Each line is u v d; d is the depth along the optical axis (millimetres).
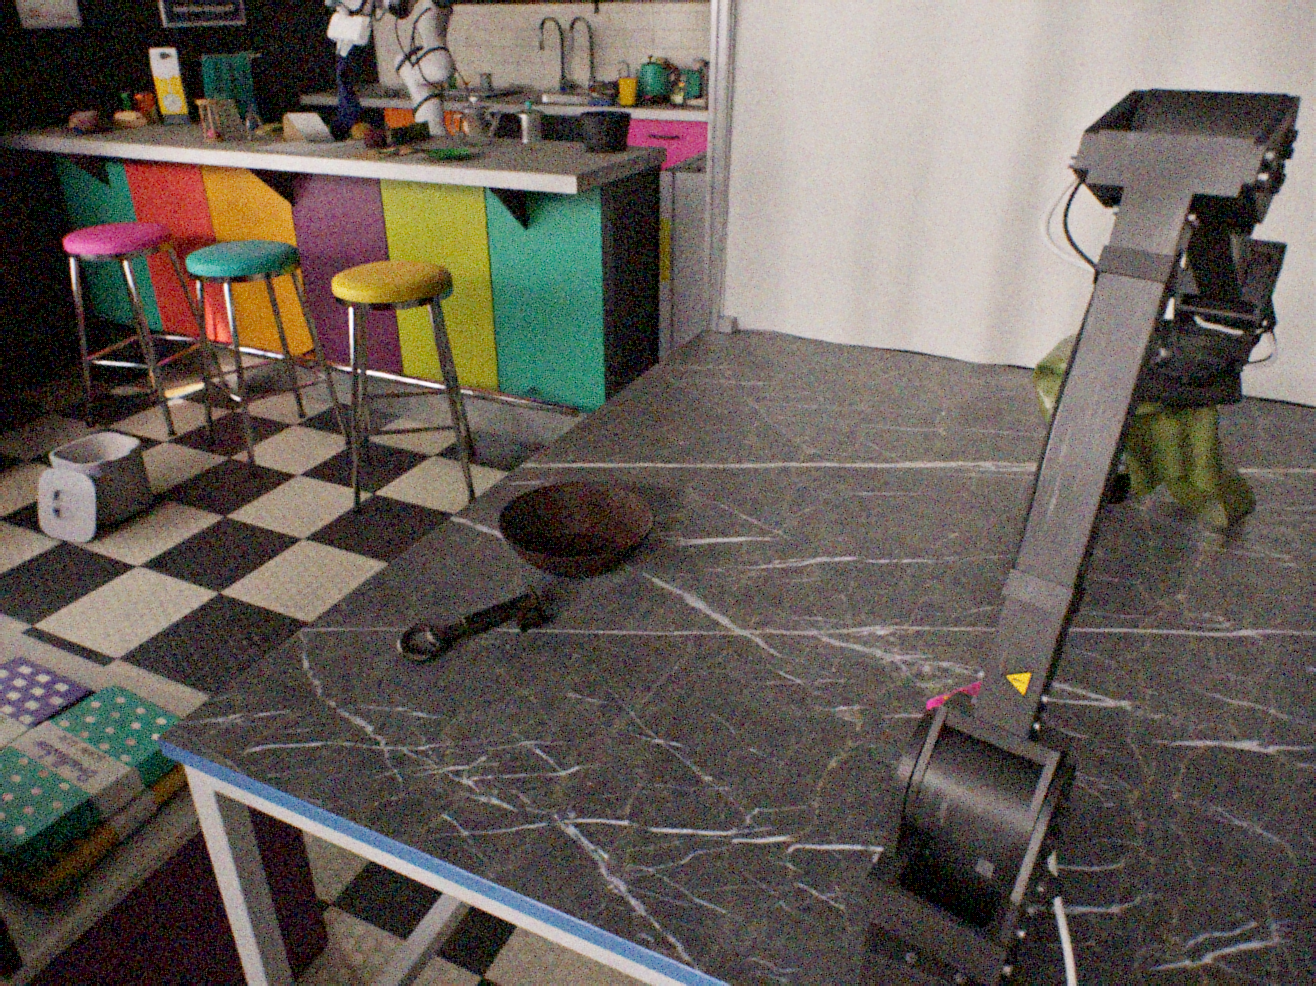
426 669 917
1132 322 490
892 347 1733
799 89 1624
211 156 3021
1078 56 1425
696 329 3115
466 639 959
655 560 1090
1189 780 777
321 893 1594
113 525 2730
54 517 2651
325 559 2550
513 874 701
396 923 1541
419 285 2551
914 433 1398
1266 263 848
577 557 1000
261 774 794
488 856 716
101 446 2824
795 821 743
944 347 1689
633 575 1062
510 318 3039
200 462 3098
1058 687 883
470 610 1005
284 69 4616
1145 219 483
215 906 1259
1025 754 534
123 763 1169
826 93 1599
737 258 1791
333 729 843
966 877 602
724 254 1787
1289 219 1396
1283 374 1482
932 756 554
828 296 1740
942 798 546
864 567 1072
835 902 676
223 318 3639
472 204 2924
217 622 2296
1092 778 780
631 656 931
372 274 2624
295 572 2494
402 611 1004
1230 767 789
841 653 932
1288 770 785
